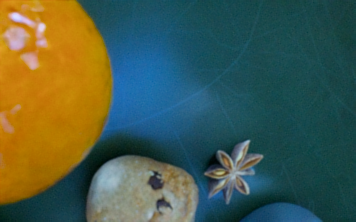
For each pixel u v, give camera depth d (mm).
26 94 66
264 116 162
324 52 161
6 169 70
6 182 73
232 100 153
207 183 164
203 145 156
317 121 174
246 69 150
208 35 139
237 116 157
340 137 183
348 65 168
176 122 148
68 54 73
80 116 77
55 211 143
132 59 132
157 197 125
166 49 135
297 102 166
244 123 159
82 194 144
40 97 68
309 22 153
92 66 79
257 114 160
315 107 170
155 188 126
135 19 127
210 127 154
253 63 150
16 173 72
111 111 136
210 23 138
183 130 150
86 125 80
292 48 154
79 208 146
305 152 178
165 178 131
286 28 150
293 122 169
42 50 68
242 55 147
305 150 178
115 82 133
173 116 146
